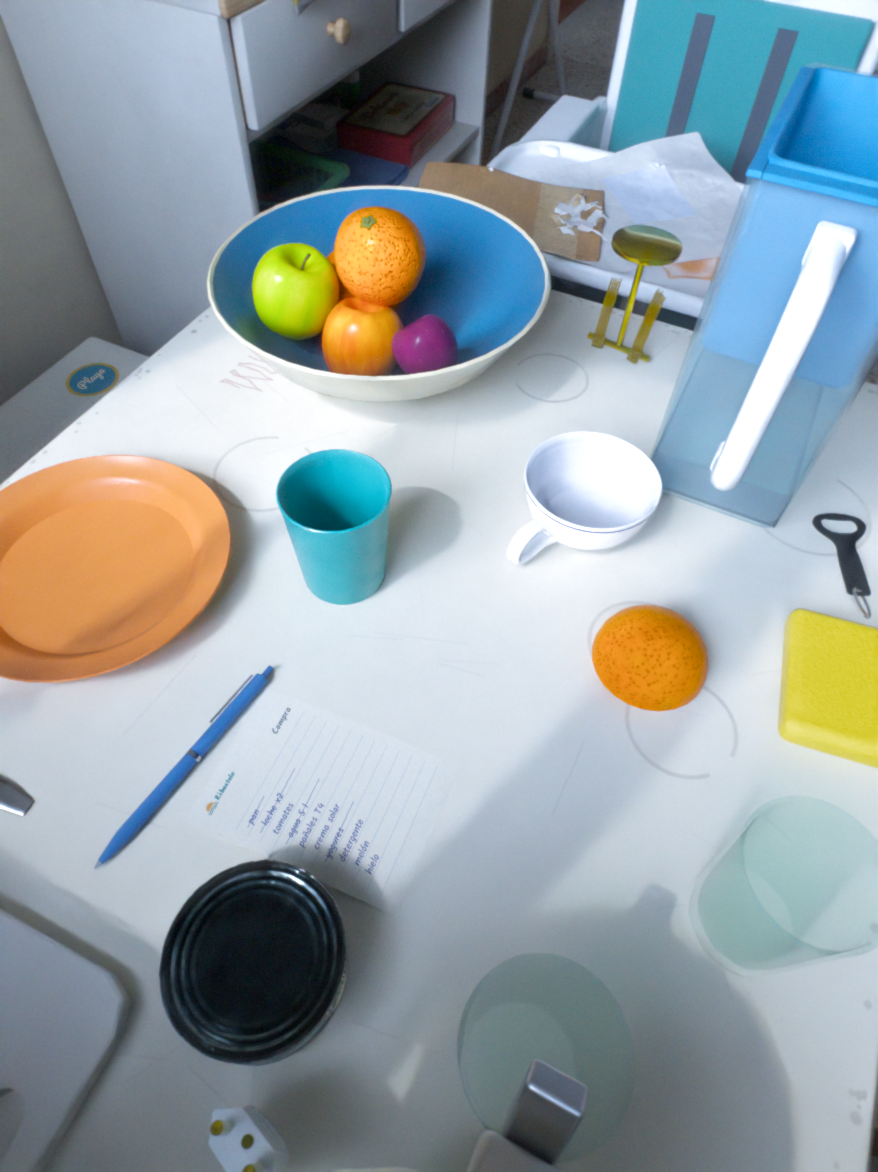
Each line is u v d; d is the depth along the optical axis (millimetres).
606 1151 332
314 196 656
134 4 938
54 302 1313
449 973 372
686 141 897
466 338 643
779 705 459
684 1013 364
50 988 354
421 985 369
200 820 413
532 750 443
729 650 488
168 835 409
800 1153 333
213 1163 326
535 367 656
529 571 522
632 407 628
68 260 1306
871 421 624
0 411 1195
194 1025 331
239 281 610
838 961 379
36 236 1233
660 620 461
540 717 456
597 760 441
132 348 1478
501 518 551
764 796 430
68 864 399
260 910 360
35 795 421
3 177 1145
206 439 593
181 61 966
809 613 480
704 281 764
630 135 1045
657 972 374
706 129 998
